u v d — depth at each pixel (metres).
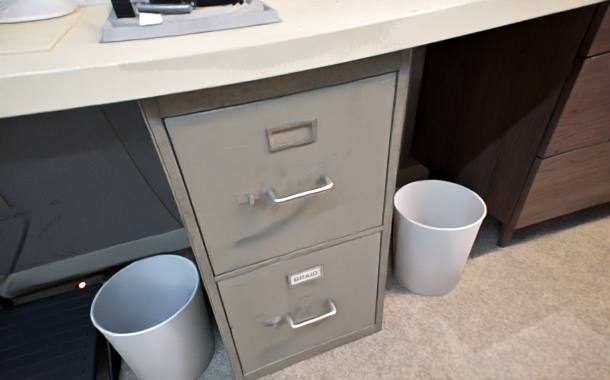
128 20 0.512
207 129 0.488
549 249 1.129
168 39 0.476
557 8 0.548
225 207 0.567
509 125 0.929
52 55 0.432
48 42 0.471
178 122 0.471
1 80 0.377
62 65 0.397
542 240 1.160
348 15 0.512
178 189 0.522
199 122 0.479
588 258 1.093
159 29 0.485
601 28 0.715
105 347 0.975
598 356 0.867
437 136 1.189
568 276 1.046
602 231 1.175
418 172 1.432
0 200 0.984
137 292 0.889
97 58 0.415
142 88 0.417
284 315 0.770
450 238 0.867
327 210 0.644
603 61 0.763
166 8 0.533
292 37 0.443
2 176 0.960
